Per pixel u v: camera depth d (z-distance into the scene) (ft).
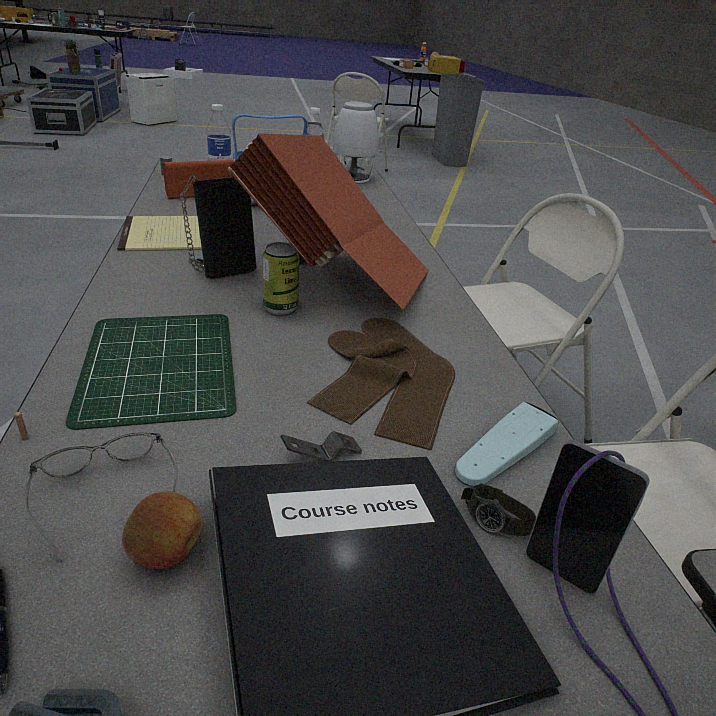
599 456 1.644
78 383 2.651
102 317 3.210
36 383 2.639
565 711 1.556
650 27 33.334
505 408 2.753
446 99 17.281
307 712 1.367
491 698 1.491
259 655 1.465
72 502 2.051
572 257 5.655
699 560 2.042
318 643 1.526
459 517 2.059
